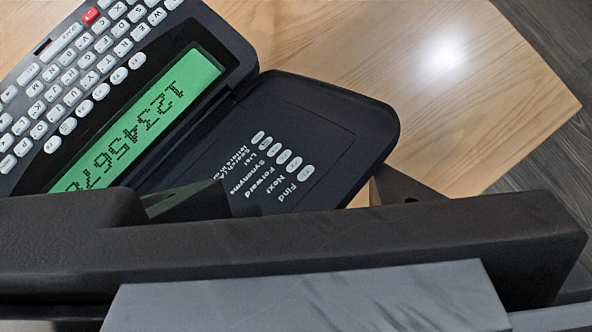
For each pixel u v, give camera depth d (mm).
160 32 149
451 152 320
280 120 123
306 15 349
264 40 350
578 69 1039
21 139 143
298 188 97
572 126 1024
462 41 330
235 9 357
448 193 317
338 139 100
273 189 102
